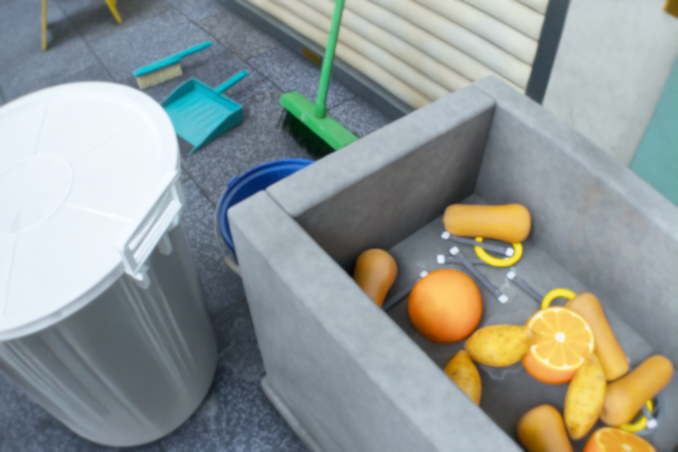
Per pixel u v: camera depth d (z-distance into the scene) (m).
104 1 2.094
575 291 0.739
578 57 0.860
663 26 0.682
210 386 0.981
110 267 0.536
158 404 0.811
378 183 0.648
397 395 0.444
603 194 0.638
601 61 0.823
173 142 0.665
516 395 0.636
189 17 1.928
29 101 0.742
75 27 1.941
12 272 0.546
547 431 0.548
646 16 0.699
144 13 1.976
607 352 0.622
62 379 0.628
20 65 1.768
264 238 0.552
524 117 0.696
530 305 0.724
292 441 0.916
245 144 1.426
